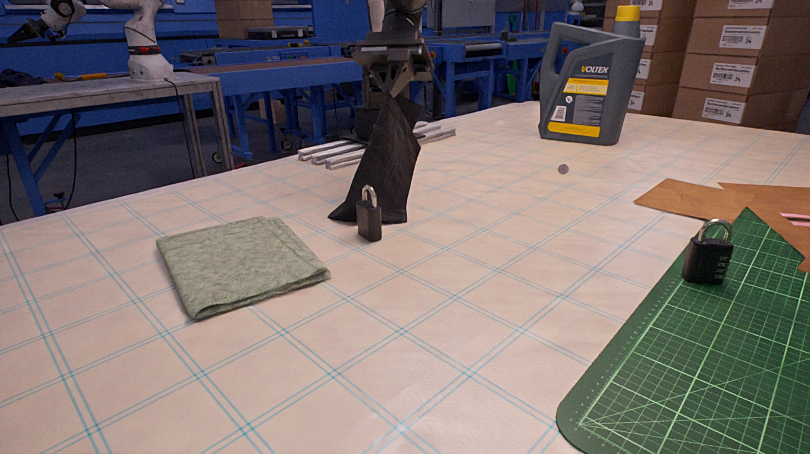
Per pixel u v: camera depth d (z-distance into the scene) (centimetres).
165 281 54.5
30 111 163.3
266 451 33.0
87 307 49.8
